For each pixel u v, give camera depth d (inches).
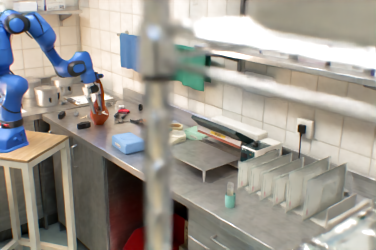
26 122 117.61
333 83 78.98
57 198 124.09
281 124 89.79
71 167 112.51
